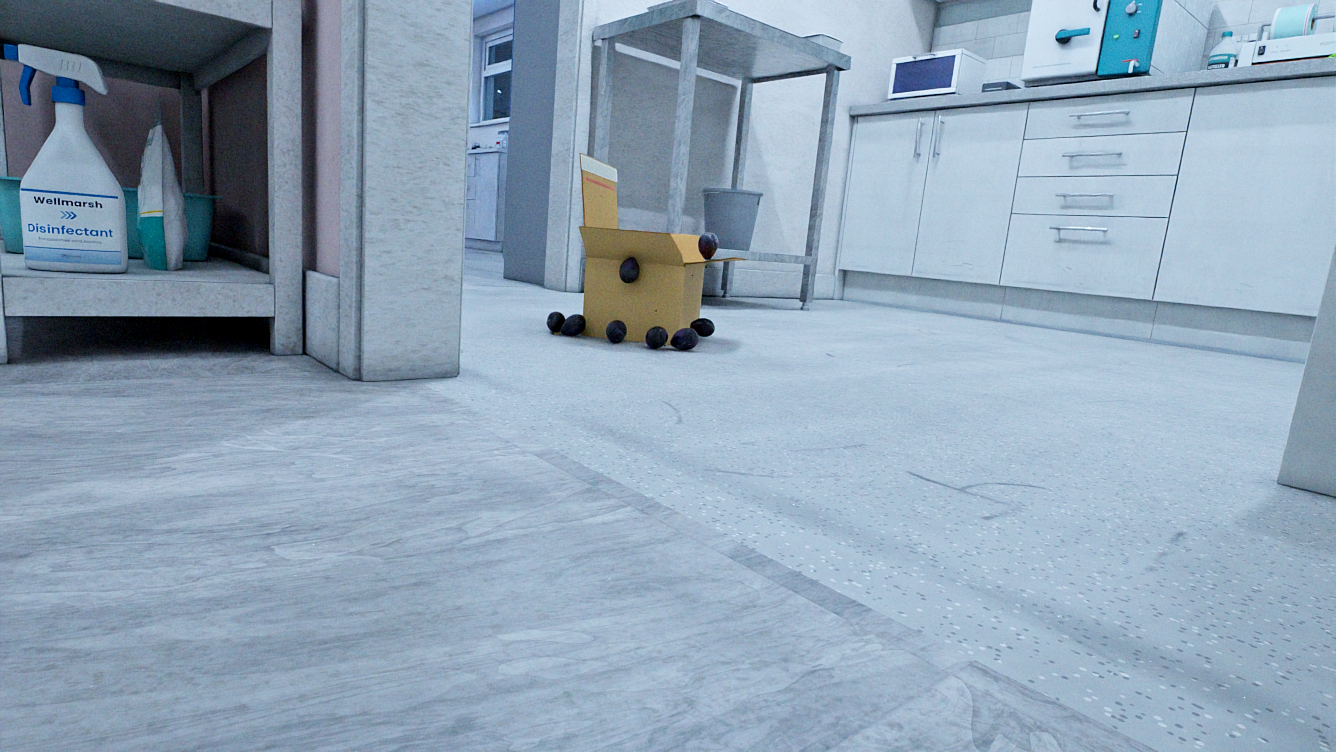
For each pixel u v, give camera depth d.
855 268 3.518
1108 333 2.756
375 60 0.847
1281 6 2.719
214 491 0.522
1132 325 2.696
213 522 0.471
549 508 0.545
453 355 0.979
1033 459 0.815
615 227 1.699
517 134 2.944
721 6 2.157
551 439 0.728
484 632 0.370
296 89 0.977
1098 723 0.338
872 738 0.314
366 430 0.704
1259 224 2.351
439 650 0.351
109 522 0.458
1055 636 0.417
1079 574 0.508
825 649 0.382
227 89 1.431
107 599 0.370
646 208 2.799
